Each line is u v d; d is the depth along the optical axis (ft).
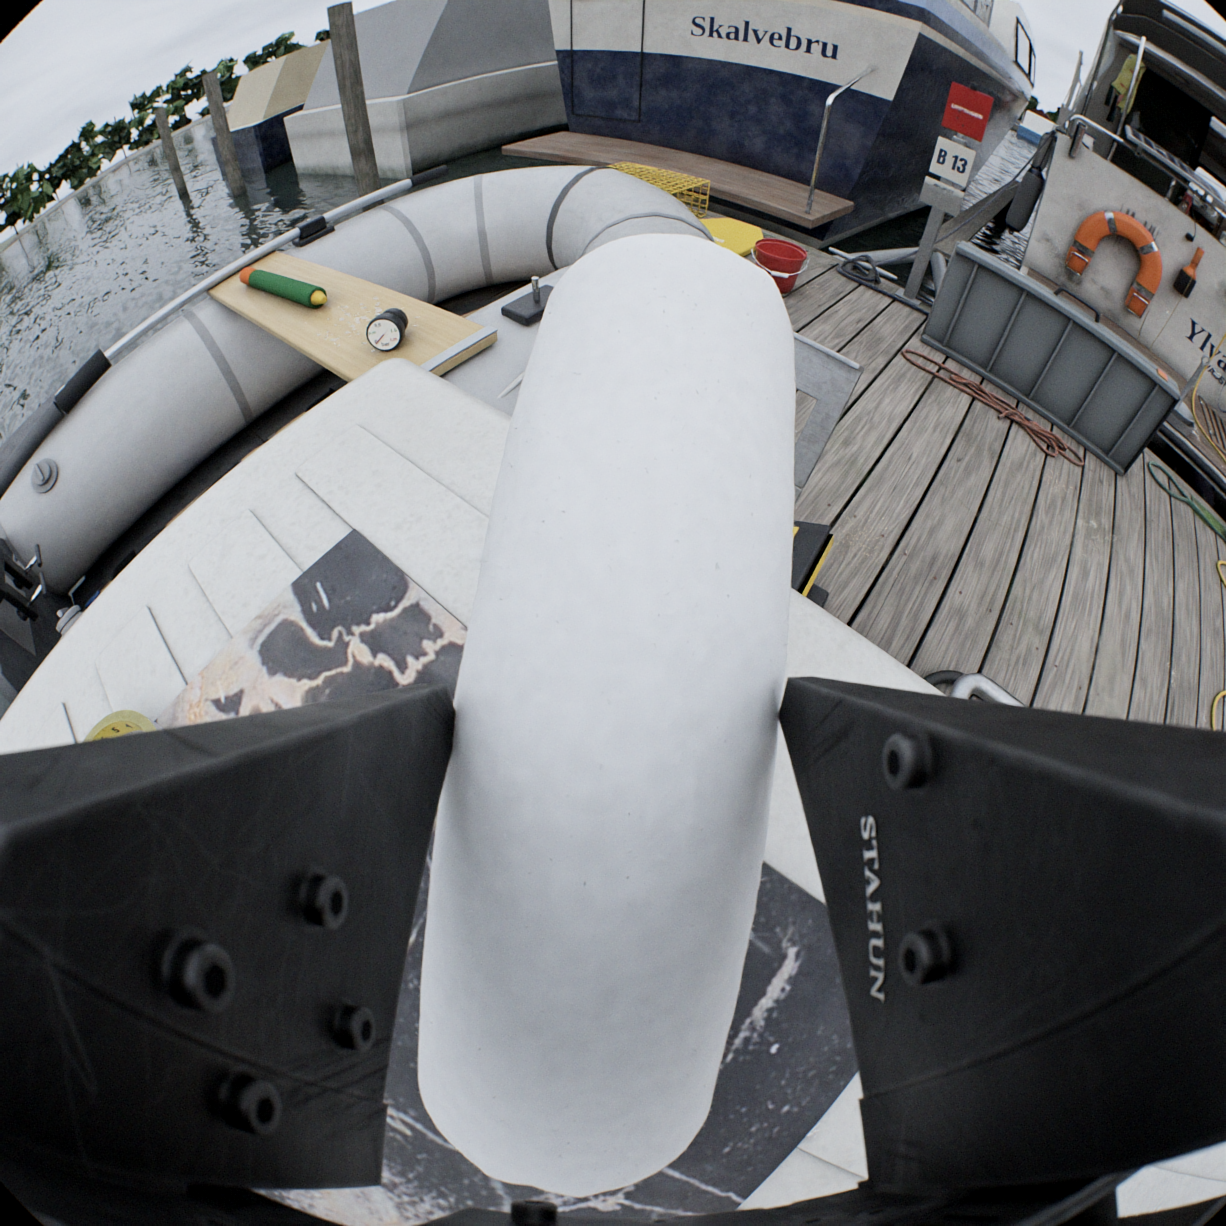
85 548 2.684
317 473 0.951
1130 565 3.289
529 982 0.263
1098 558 3.300
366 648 0.760
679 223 3.201
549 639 0.311
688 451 0.331
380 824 0.228
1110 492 3.709
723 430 0.341
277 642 0.759
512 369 2.399
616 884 0.274
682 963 0.275
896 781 0.171
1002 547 3.288
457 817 0.318
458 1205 0.381
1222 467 4.326
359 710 0.226
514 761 0.299
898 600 3.042
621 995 0.262
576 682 0.301
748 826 0.317
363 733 0.220
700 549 0.321
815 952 0.568
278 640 0.761
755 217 8.456
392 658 0.754
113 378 2.542
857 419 3.854
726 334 0.359
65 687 0.709
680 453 0.330
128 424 2.614
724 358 0.354
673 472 0.326
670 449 0.329
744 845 0.312
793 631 0.813
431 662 0.753
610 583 0.312
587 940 0.266
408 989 0.533
